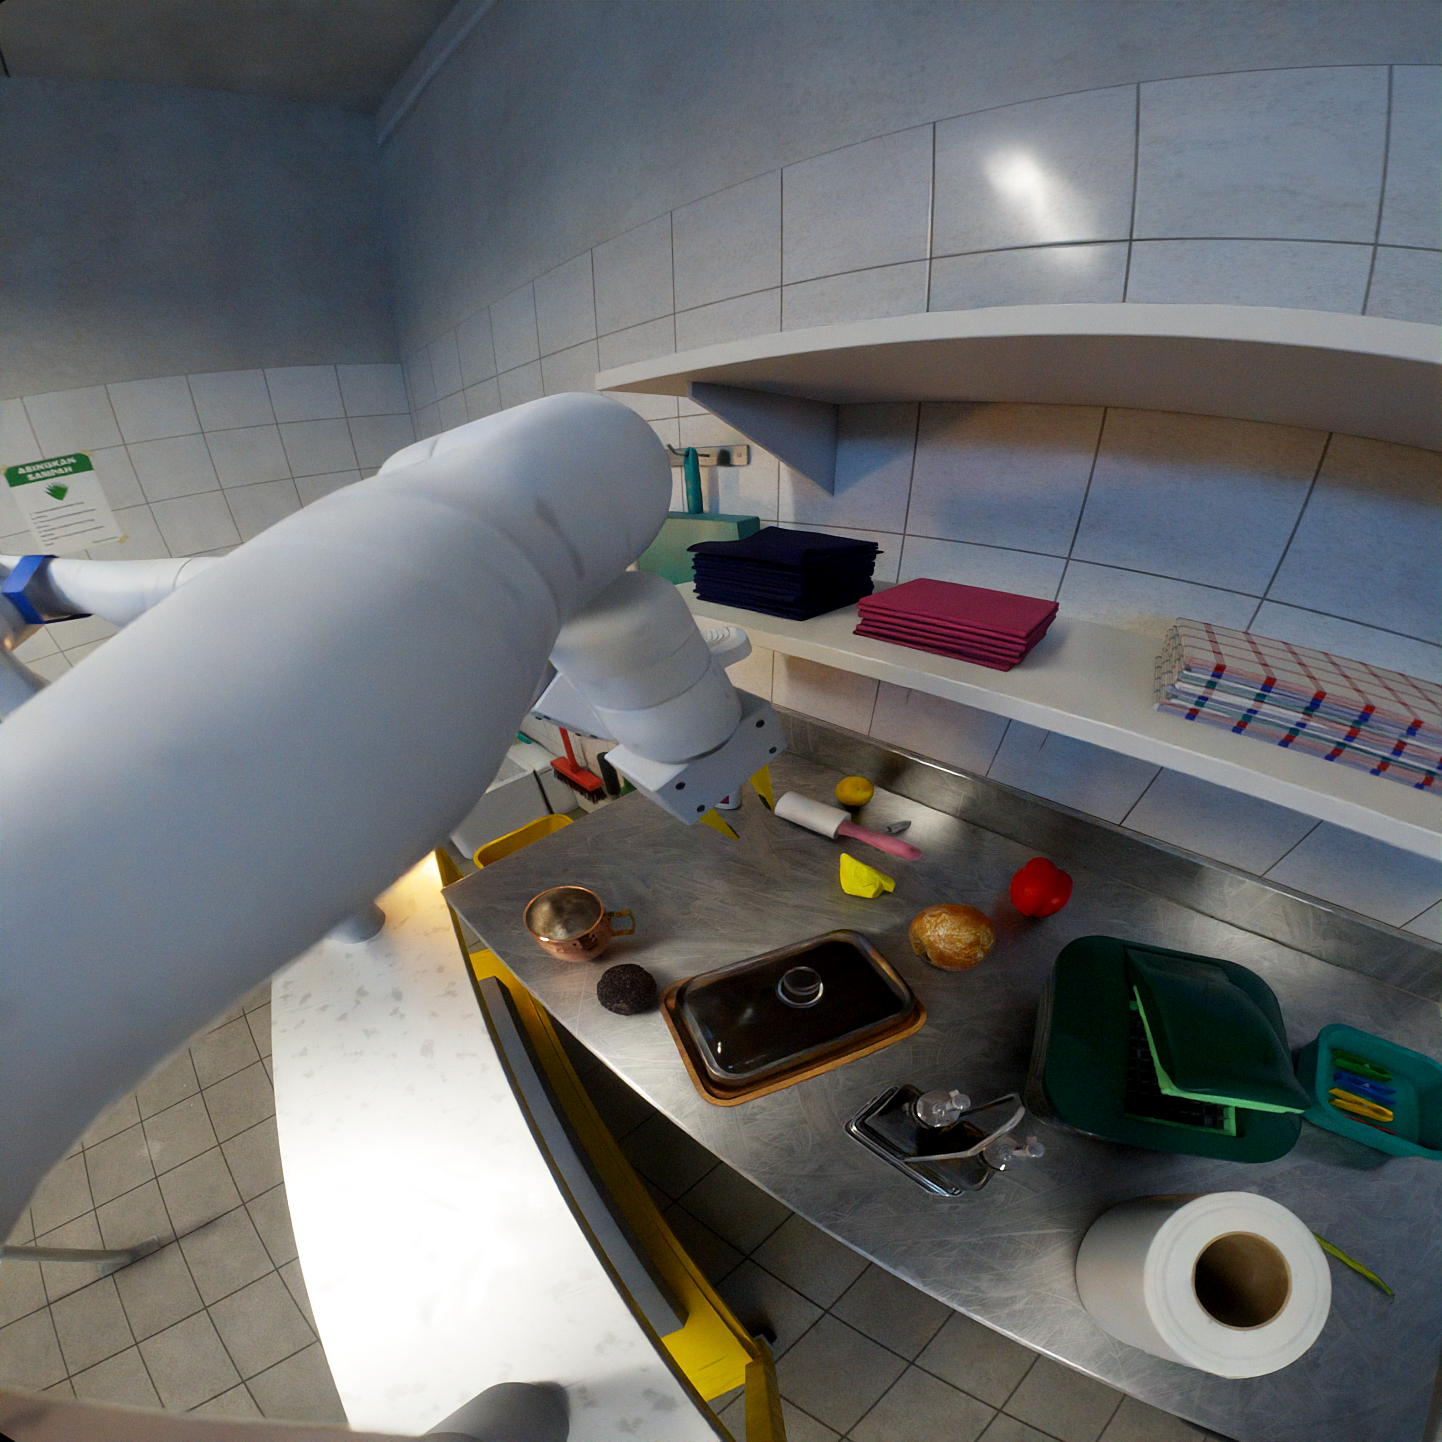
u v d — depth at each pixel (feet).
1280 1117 0.779
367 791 0.189
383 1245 0.934
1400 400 0.513
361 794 0.186
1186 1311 0.435
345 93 1.743
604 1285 0.913
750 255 1.608
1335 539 1.040
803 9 0.712
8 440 1.994
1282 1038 0.993
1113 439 1.316
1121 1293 0.546
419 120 1.949
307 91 1.591
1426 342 0.330
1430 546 0.864
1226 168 0.612
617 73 1.198
